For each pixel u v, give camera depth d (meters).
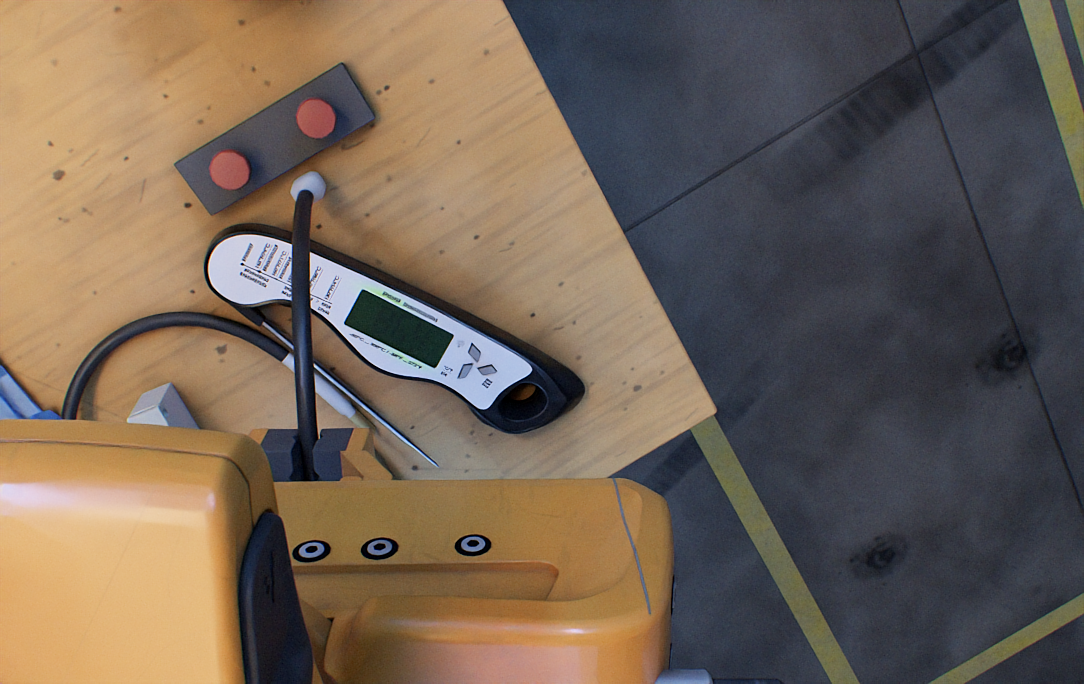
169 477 0.117
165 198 0.375
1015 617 1.668
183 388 0.402
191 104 0.366
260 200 0.382
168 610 0.117
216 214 0.381
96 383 0.395
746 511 1.495
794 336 1.407
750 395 1.427
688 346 1.381
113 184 0.370
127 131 0.365
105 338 0.385
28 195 0.366
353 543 0.223
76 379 0.383
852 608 1.598
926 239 1.393
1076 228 1.432
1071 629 1.702
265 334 0.400
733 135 1.287
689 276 1.344
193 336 0.395
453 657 0.185
